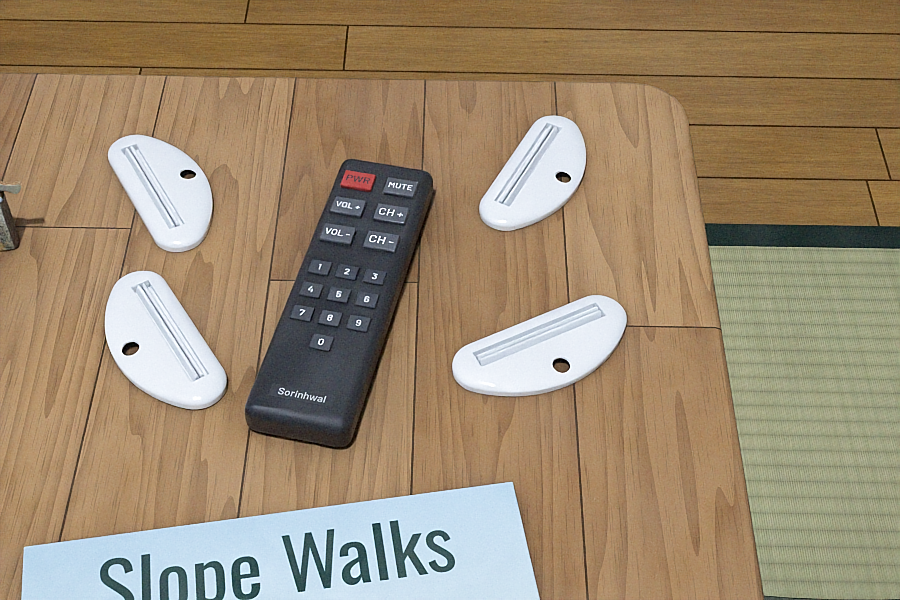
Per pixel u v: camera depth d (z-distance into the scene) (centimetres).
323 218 67.2
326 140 73.6
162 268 67.3
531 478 59.3
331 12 146.5
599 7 147.6
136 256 67.8
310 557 55.8
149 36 143.5
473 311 65.6
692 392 62.5
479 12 146.8
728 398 62.4
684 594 55.6
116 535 56.4
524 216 69.1
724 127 134.8
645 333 64.8
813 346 115.9
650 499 58.7
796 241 124.0
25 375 62.8
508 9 147.2
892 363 114.7
